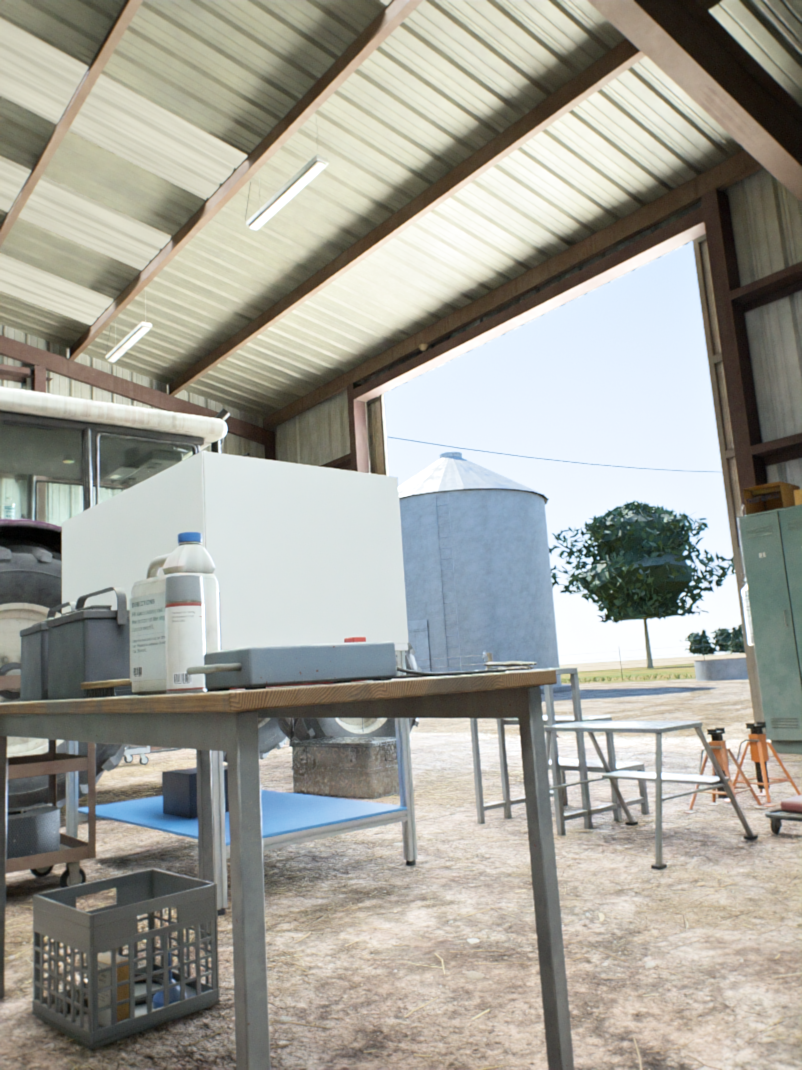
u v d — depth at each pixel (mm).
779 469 7141
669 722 3506
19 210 8787
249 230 9186
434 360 10540
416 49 6714
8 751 4972
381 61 6857
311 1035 1854
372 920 2696
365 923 2669
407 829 3448
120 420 5970
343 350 11588
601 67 6614
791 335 7101
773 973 2040
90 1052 1839
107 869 3734
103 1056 1815
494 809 4667
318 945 2478
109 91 7431
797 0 6019
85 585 3920
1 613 5074
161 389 13071
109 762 5174
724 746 4225
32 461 6571
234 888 1180
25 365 11877
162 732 1435
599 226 8598
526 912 2676
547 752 3689
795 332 7085
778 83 6406
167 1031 1925
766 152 6316
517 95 7067
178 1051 1816
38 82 7404
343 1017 1941
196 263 9880
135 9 6291
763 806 4241
